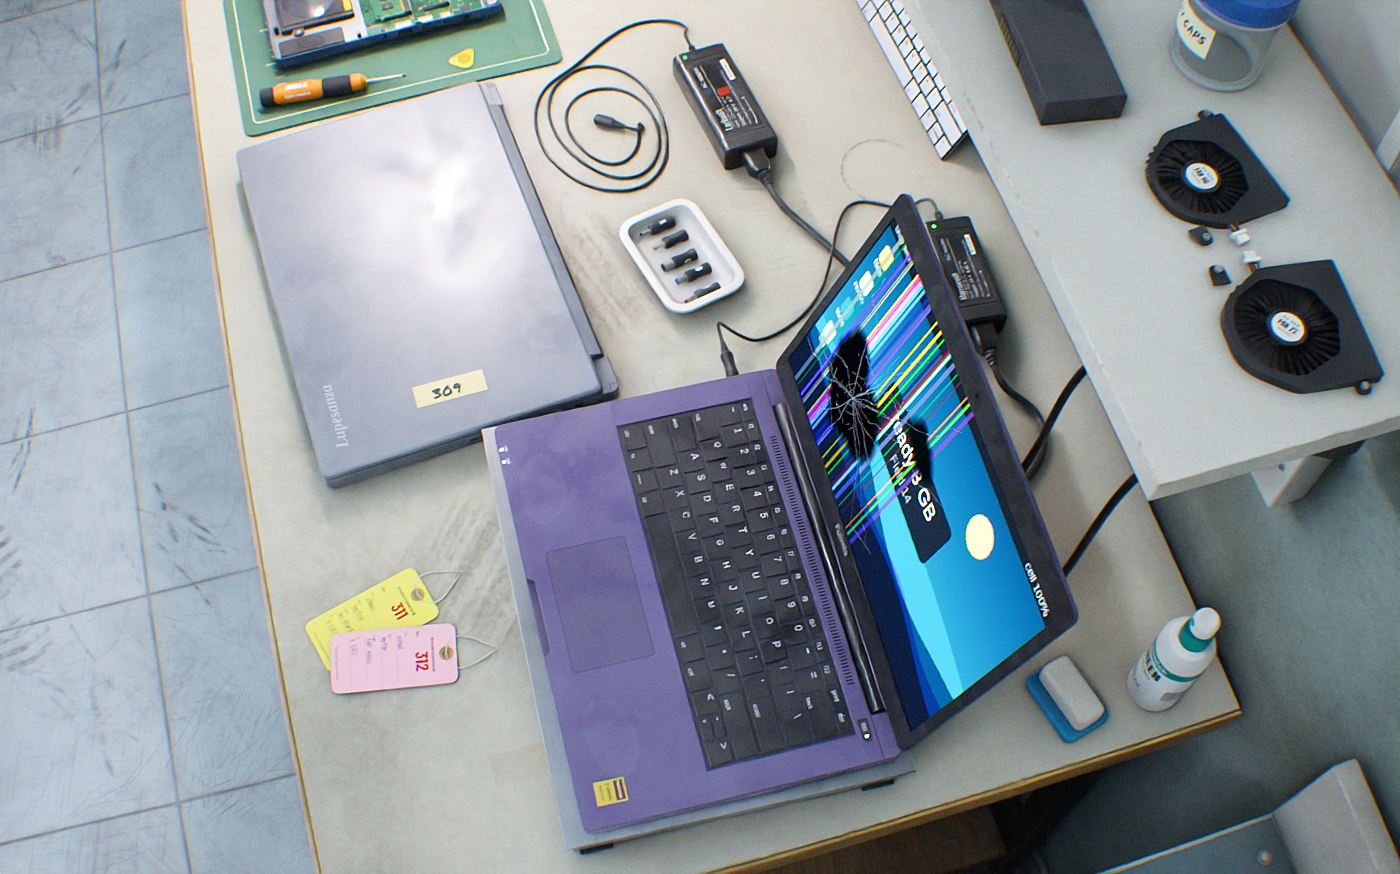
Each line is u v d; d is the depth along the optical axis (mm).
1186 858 1027
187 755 1850
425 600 1137
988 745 1088
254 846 1796
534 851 1047
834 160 1348
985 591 935
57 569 1970
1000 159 763
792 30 1426
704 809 1020
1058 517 1178
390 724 1091
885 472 1034
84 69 2411
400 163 1309
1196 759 1232
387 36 1399
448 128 1329
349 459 1167
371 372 1205
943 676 976
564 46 1412
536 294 1243
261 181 1299
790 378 1145
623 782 1011
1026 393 1233
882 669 1038
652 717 1034
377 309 1234
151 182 2291
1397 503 856
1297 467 911
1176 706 1103
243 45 1411
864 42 1420
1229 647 1126
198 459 2054
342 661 1110
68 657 1909
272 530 1165
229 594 1958
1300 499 971
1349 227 747
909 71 1381
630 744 1024
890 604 1031
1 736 1854
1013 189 754
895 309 1019
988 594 932
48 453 2056
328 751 1080
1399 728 905
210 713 1878
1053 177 758
